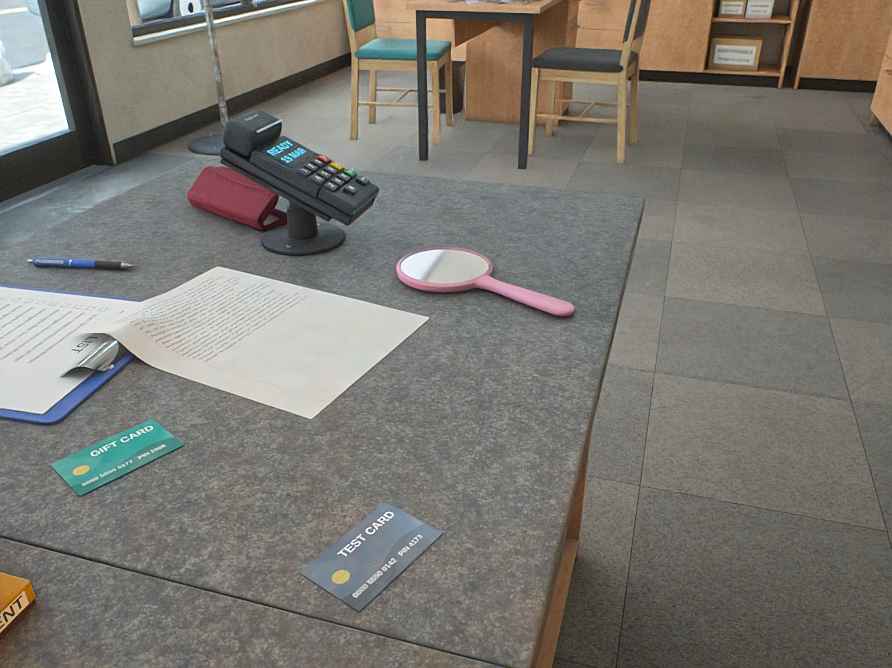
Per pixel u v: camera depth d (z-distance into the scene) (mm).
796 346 2237
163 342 759
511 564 506
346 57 6290
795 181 3598
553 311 809
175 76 4243
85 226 1054
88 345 755
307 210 936
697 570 1479
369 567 503
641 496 1666
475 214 1090
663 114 4792
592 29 5610
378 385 697
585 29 5623
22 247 989
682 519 1603
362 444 620
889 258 2799
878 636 1343
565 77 3777
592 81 3740
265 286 881
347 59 6314
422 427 640
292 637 455
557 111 4495
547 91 4457
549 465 596
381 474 587
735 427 1887
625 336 2293
